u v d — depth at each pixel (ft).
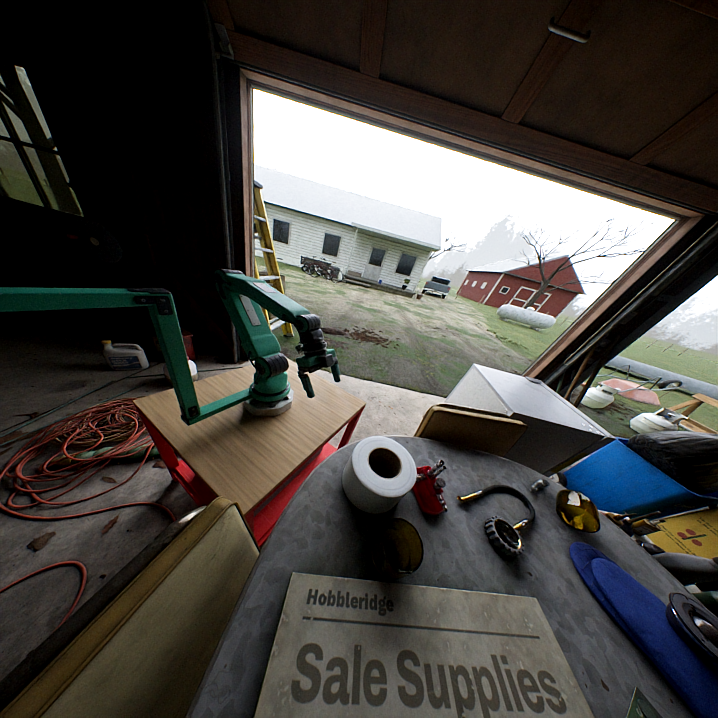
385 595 1.018
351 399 2.974
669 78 2.415
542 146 3.231
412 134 3.682
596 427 2.813
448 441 2.405
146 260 4.873
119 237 4.504
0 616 1.857
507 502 1.742
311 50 2.806
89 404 3.895
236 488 1.608
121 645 0.671
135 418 3.728
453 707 0.791
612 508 3.943
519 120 3.004
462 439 2.399
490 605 1.076
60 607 1.965
